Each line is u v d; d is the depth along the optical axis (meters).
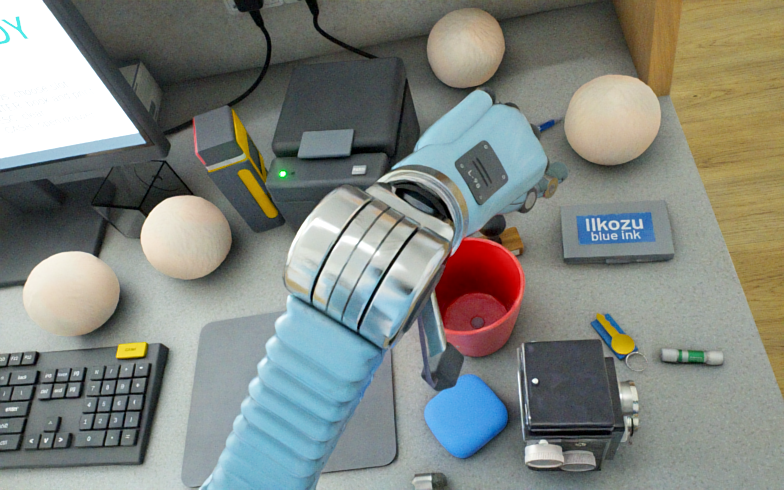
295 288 0.295
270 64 0.951
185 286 0.752
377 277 0.276
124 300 0.760
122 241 0.815
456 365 0.369
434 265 0.280
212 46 0.919
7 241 0.845
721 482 0.517
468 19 0.757
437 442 0.586
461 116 0.407
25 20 0.560
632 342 0.588
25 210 0.863
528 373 0.458
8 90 0.624
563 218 0.668
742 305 0.594
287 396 0.324
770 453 0.521
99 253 0.812
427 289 0.286
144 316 0.741
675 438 0.543
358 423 0.608
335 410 0.319
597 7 0.860
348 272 0.278
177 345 0.708
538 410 0.442
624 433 0.495
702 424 0.545
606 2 0.861
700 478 0.522
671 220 0.659
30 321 0.775
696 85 1.688
